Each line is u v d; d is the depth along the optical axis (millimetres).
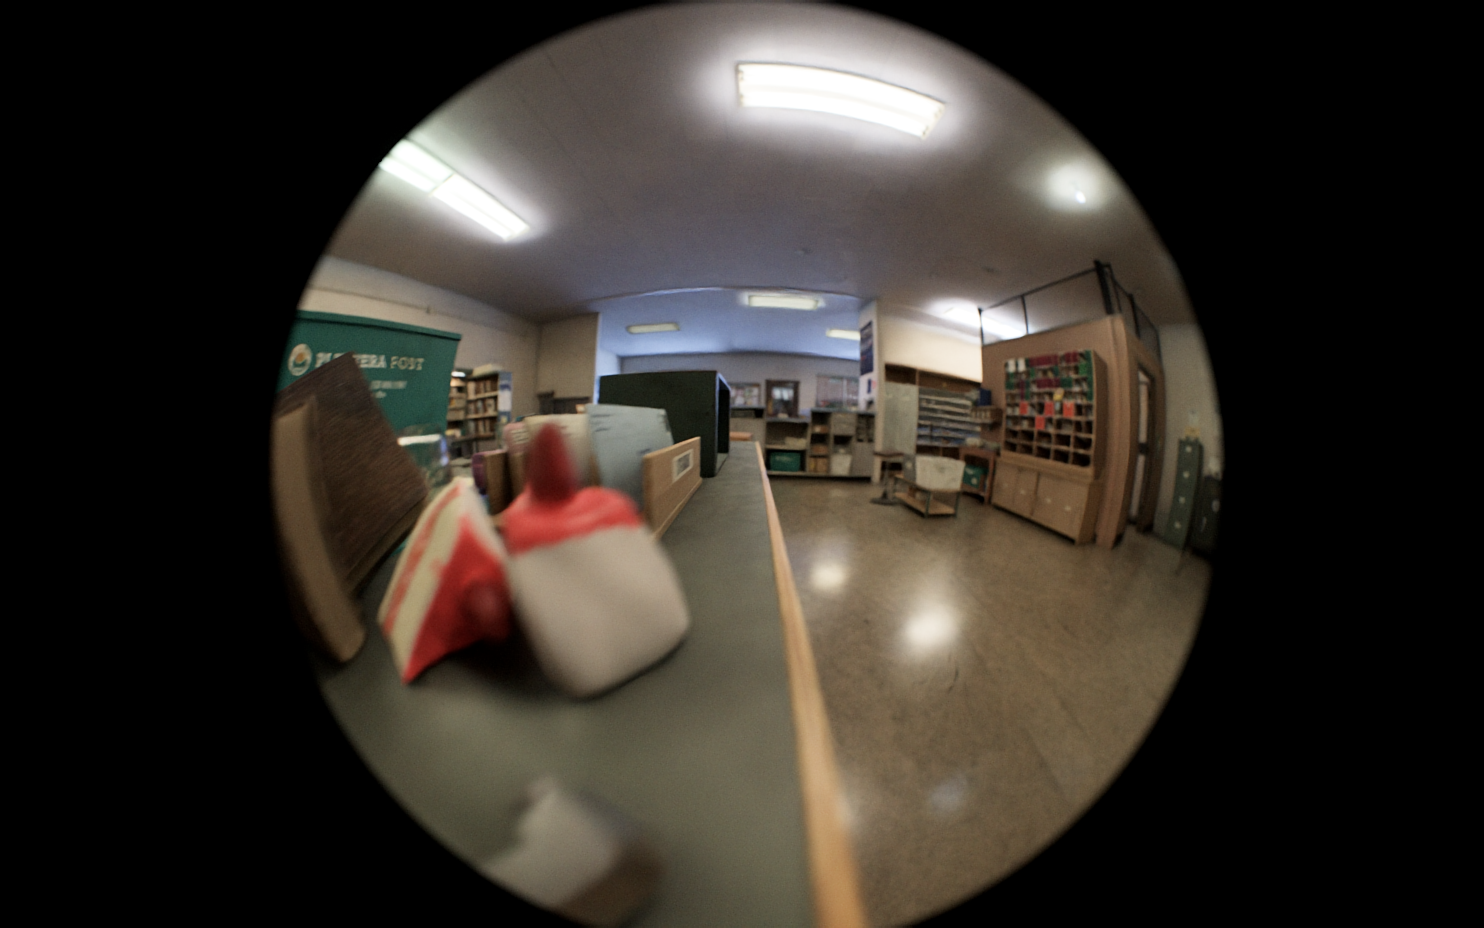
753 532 280
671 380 505
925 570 1766
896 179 1480
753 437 4653
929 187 1440
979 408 3717
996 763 397
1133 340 1107
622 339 7360
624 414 290
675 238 2795
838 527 2655
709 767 65
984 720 583
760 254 3245
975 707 655
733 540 260
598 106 734
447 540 92
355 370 91
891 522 2765
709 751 72
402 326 229
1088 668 530
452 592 85
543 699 79
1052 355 1974
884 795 439
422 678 57
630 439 294
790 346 8434
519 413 4898
